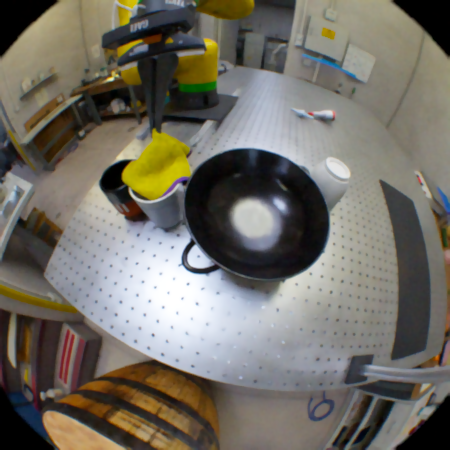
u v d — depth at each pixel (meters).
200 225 0.213
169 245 0.297
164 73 0.167
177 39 0.133
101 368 0.749
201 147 0.429
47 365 0.434
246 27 2.750
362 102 1.379
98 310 0.228
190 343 0.221
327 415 0.586
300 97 0.725
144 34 0.103
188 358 0.209
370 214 0.356
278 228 0.256
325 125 0.570
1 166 1.654
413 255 0.298
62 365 0.528
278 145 0.453
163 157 0.230
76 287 0.241
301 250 0.212
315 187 0.232
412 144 0.984
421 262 0.286
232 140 0.450
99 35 0.983
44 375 0.358
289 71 1.475
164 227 0.303
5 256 0.497
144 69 0.160
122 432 0.129
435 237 0.338
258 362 0.209
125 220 0.316
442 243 0.465
